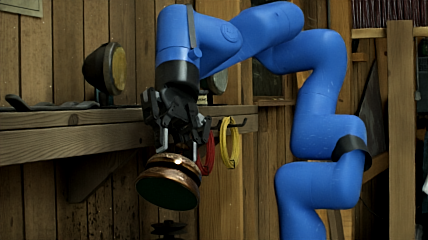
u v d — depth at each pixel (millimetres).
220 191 2670
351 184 1732
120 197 2157
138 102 2273
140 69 2288
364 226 5950
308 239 1763
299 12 1800
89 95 2002
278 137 3681
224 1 2651
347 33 4736
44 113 1337
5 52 1657
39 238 1770
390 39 2400
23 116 1277
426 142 5973
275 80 3612
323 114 1836
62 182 1870
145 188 1400
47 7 1812
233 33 1582
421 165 6059
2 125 1221
